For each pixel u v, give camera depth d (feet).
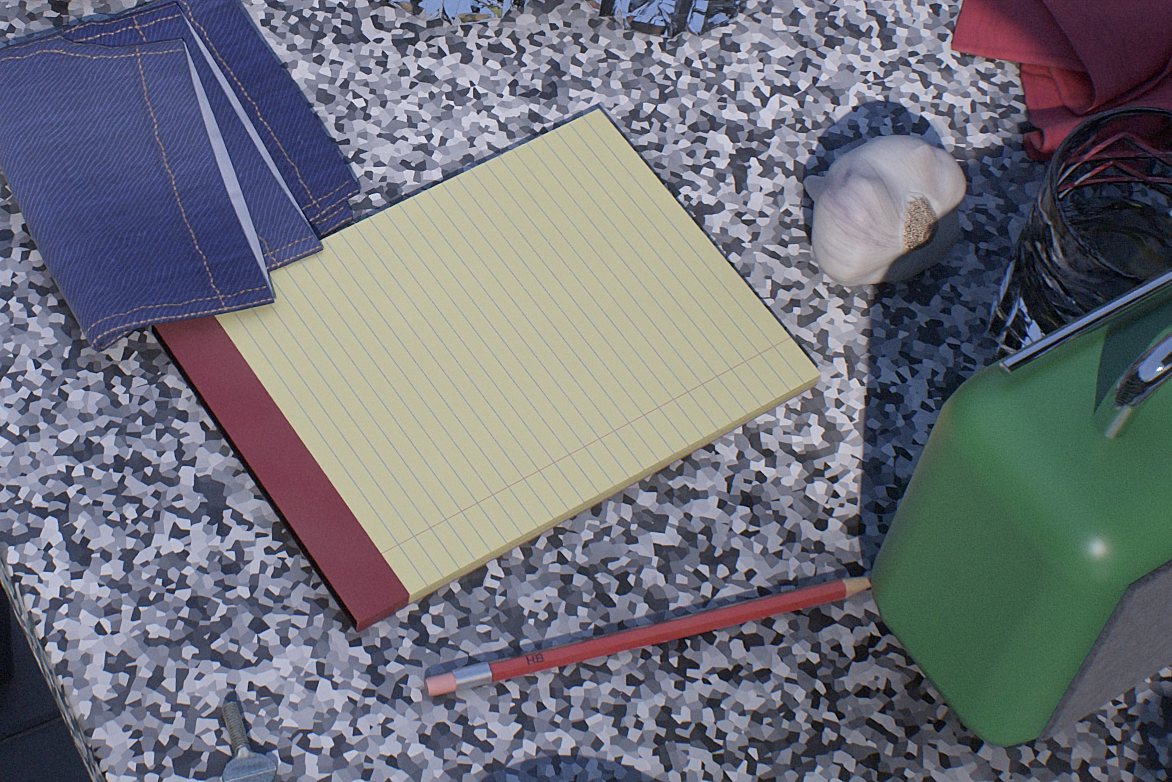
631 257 3.542
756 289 3.553
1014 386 2.872
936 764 3.150
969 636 3.004
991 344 3.519
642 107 3.730
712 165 3.675
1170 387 2.878
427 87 3.731
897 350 3.505
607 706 3.174
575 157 3.637
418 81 3.736
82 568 3.249
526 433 3.368
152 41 3.713
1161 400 2.867
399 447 3.346
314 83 3.724
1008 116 3.756
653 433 3.378
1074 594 2.807
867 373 3.481
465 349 3.440
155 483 3.326
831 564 3.307
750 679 3.205
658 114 3.724
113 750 3.107
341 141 3.665
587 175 3.620
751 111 3.736
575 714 3.166
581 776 3.118
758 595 3.275
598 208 3.587
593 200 3.595
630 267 3.532
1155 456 2.824
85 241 3.479
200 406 3.397
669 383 3.425
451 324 3.462
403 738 3.136
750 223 3.618
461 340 3.448
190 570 3.255
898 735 3.170
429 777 3.108
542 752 3.134
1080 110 3.727
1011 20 3.811
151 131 3.611
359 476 3.318
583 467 3.343
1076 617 2.838
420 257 3.523
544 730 3.151
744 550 3.312
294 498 3.293
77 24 3.703
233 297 3.444
